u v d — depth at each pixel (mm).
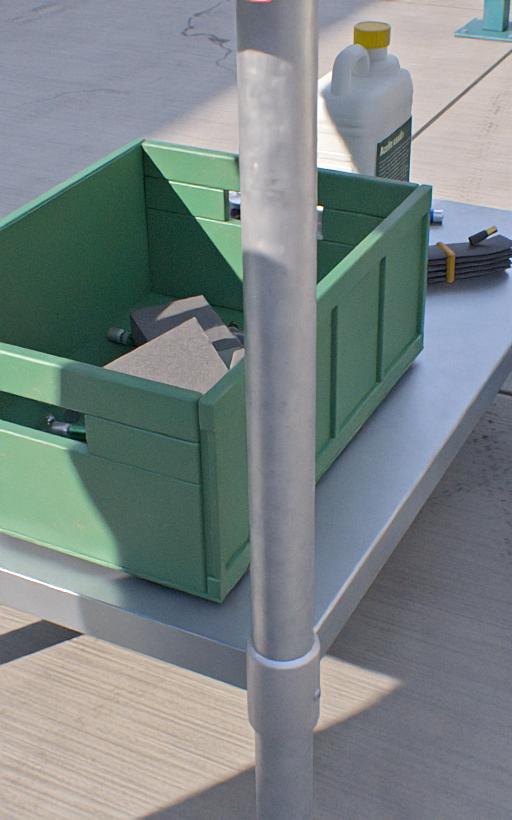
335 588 897
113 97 2557
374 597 1224
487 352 1182
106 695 1118
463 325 1229
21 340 1092
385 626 1188
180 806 1011
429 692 1113
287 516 761
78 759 1055
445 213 1464
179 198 1206
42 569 922
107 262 1190
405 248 1076
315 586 899
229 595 893
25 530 933
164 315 1119
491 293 1286
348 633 1181
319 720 1087
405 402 1109
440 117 2410
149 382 813
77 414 1066
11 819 1004
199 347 1030
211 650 859
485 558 1271
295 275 679
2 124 2430
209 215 1199
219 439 810
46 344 1129
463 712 1092
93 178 1136
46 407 1089
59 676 1140
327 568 916
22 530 934
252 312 696
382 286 1036
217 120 2423
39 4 3212
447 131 2343
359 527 957
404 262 1082
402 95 1284
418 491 1015
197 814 1004
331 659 1151
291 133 636
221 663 861
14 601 935
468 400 1110
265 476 748
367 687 1120
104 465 860
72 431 1040
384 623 1191
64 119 2447
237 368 826
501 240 1316
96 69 2723
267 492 754
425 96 2520
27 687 1129
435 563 1266
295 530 768
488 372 1151
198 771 1042
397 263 1066
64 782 1035
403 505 985
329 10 3101
